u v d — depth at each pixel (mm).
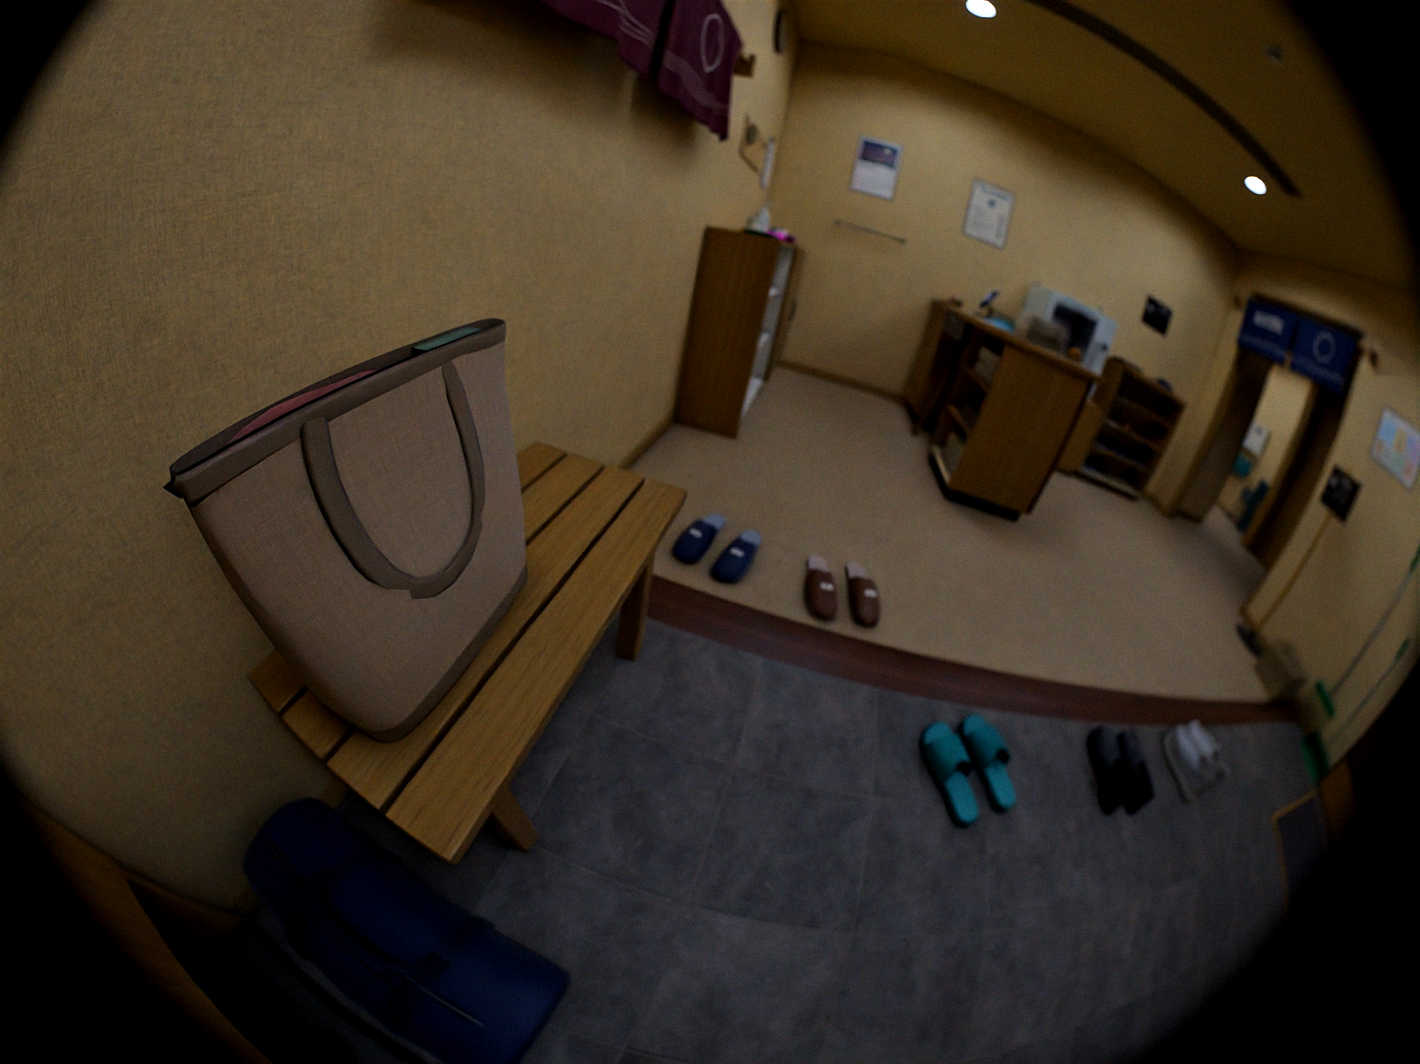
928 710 863
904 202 2384
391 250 427
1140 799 477
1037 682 924
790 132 2390
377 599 272
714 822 615
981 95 1827
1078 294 2187
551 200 693
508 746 351
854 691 909
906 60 1870
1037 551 1543
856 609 1113
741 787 684
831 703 876
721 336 1785
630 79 732
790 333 3039
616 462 1475
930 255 2485
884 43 1747
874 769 727
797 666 962
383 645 276
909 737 797
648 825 595
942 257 2462
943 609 1186
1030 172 1958
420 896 306
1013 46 1182
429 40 305
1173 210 1536
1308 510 737
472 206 526
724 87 1025
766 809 646
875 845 574
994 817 593
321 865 254
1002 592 1282
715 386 1891
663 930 424
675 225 1298
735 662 953
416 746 319
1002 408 1537
